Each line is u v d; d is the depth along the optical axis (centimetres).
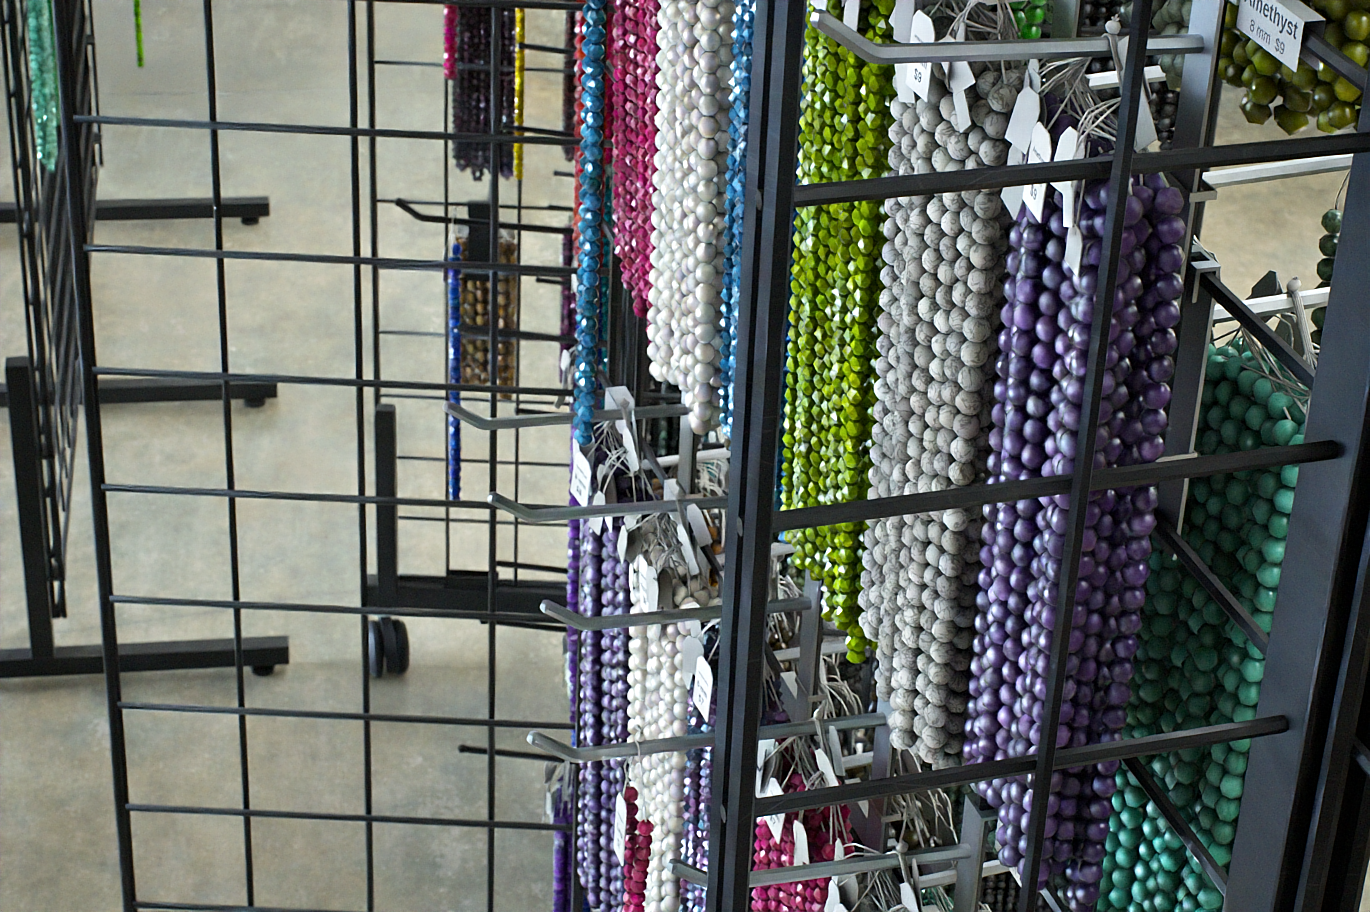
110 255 400.6
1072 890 77.4
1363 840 67.2
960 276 74.9
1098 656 73.3
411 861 281.9
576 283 174.5
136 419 359.0
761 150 55.0
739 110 92.3
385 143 439.6
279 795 290.6
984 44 65.5
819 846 93.5
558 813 177.4
